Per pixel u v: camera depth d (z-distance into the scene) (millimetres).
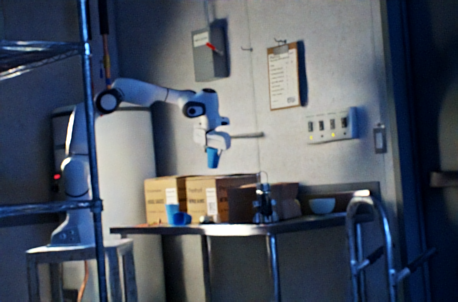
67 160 4170
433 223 4191
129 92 4272
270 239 3990
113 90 4232
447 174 4034
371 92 4311
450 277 4130
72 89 5825
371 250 4357
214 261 5331
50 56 2886
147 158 5372
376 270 4338
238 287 5166
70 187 4187
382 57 4248
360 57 4356
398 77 4212
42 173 5669
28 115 5641
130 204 5255
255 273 5043
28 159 5621
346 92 4438
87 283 5225
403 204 4176
